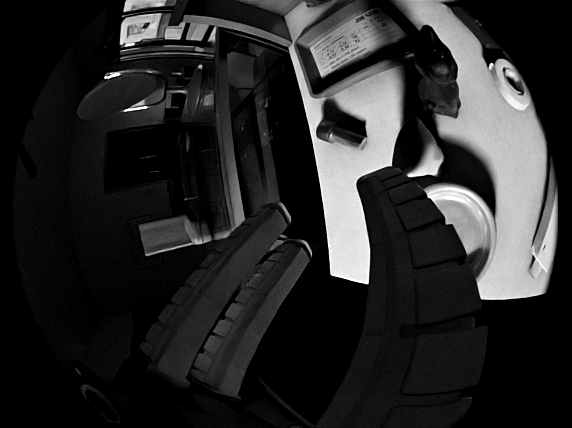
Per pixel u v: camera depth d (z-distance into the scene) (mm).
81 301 951
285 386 698
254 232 82
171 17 84
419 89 94
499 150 57
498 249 70
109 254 1703
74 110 852
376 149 182
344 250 251
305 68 197
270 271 97
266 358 1058
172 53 1732
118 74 116
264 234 86
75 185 1254
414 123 63
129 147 3708
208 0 106
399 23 78
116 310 1602
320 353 960
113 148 3321
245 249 77
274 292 86
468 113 77
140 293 1980
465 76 58
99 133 1484
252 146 496
